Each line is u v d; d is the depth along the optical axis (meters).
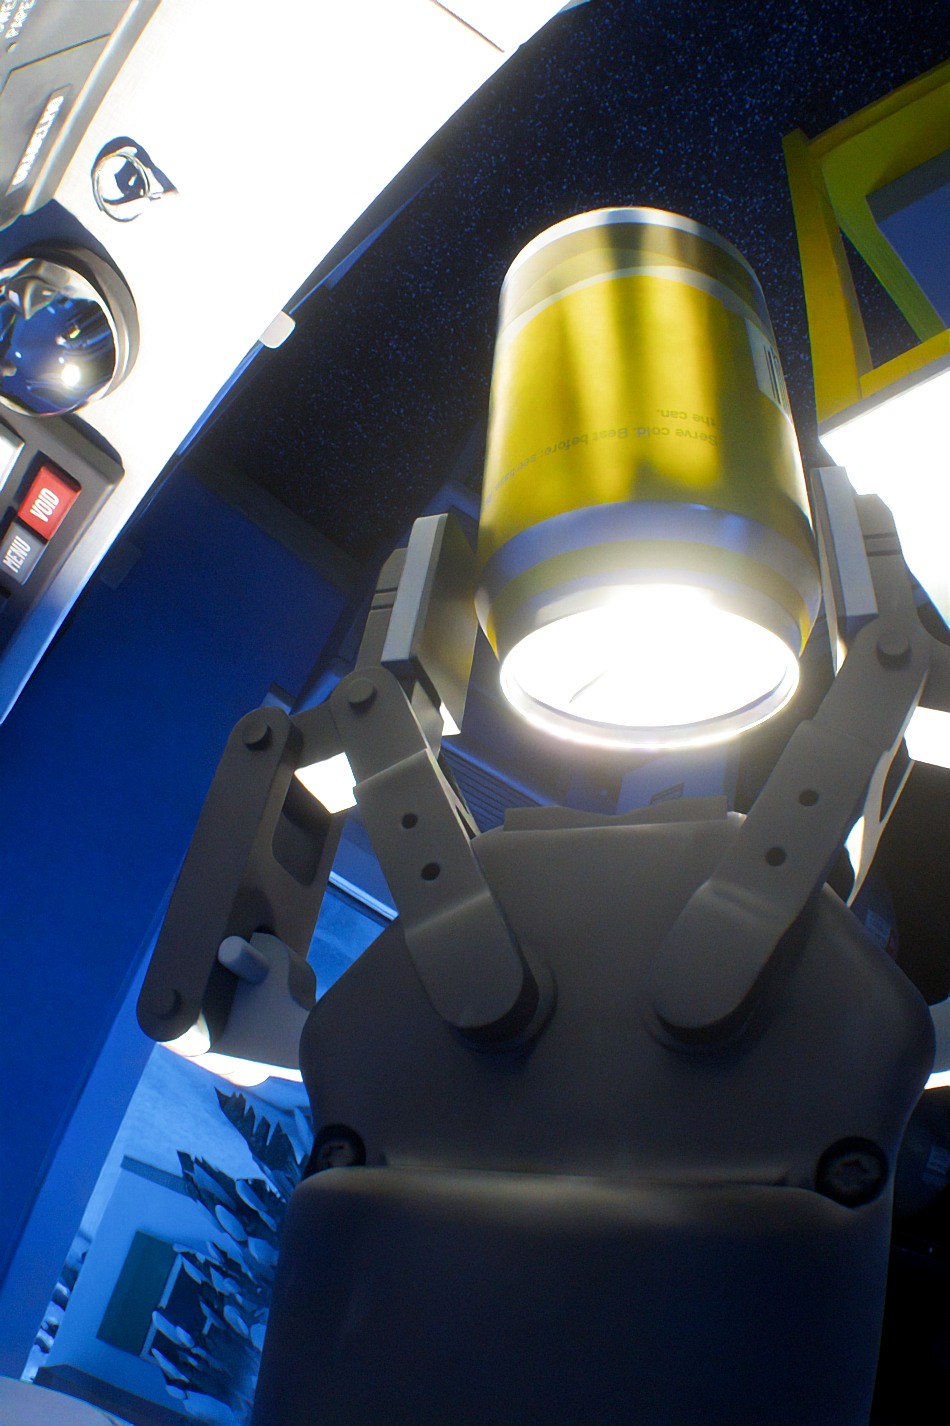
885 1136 0.089
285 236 0.319
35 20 0.184
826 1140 0.090
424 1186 0.079
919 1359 1.440
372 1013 0.118
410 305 1.213
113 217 0.319
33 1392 0.089
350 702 0.149
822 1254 0.071
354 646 1.242
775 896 0.104
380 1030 0.117
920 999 0.098
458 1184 0.078
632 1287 0.067
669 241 0.178
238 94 0.275
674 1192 0.074
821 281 0.544
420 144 0.291
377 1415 0.064
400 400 1.340
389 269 1.177
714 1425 0.059
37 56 0.204
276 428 1.437
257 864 0.142
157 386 0.389
